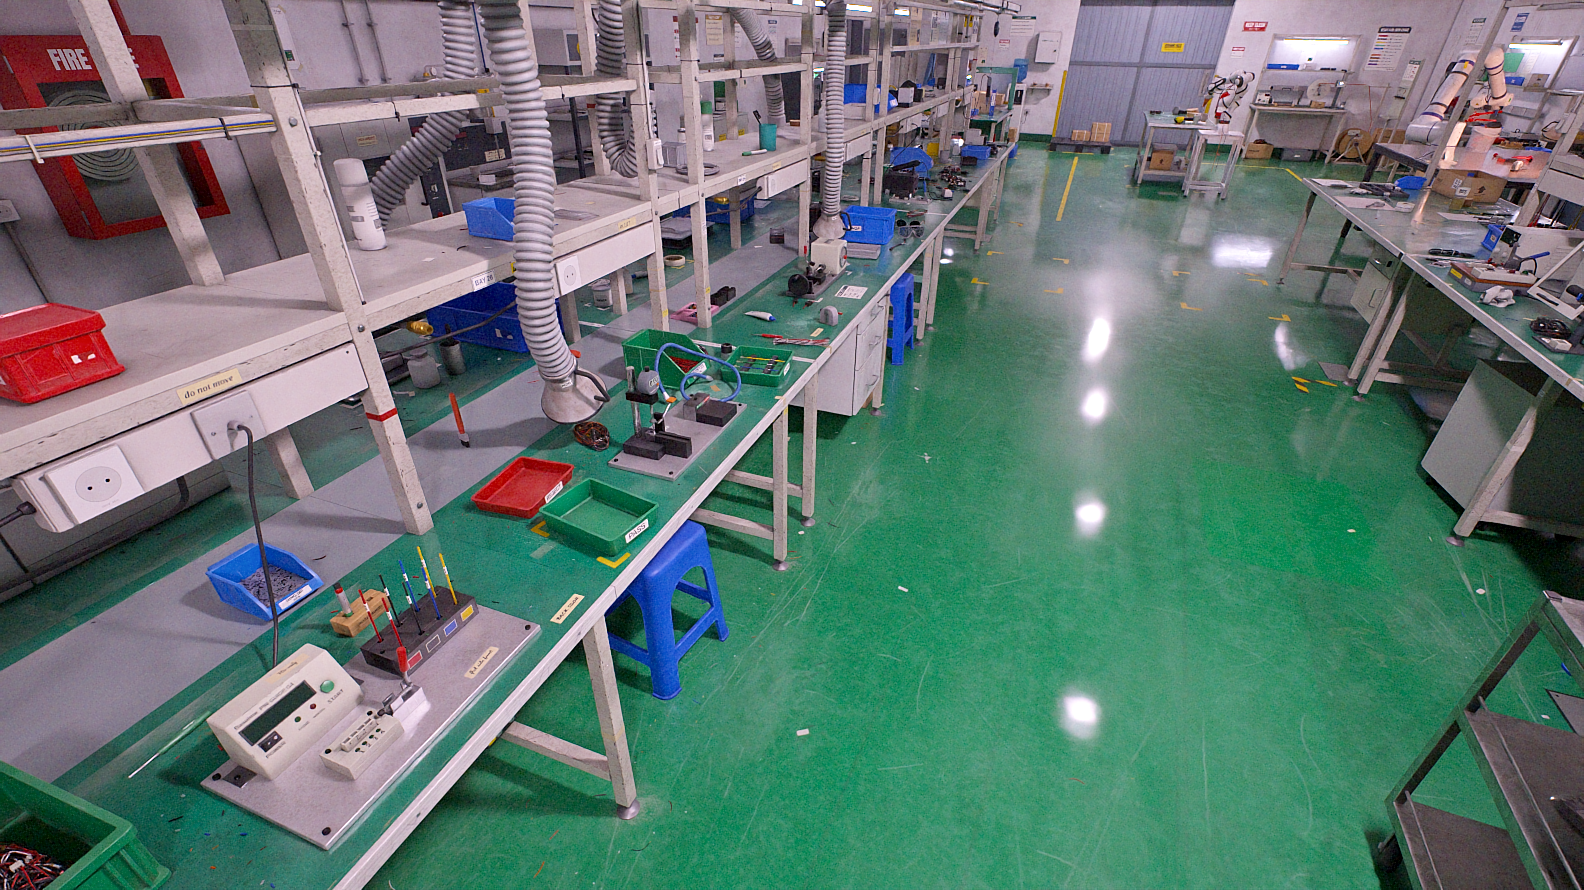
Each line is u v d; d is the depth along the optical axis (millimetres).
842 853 1741
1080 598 2539
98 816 856
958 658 2288
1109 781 1918
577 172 6405
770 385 2178
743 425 1968
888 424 3647
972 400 3896
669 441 1781
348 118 1208
